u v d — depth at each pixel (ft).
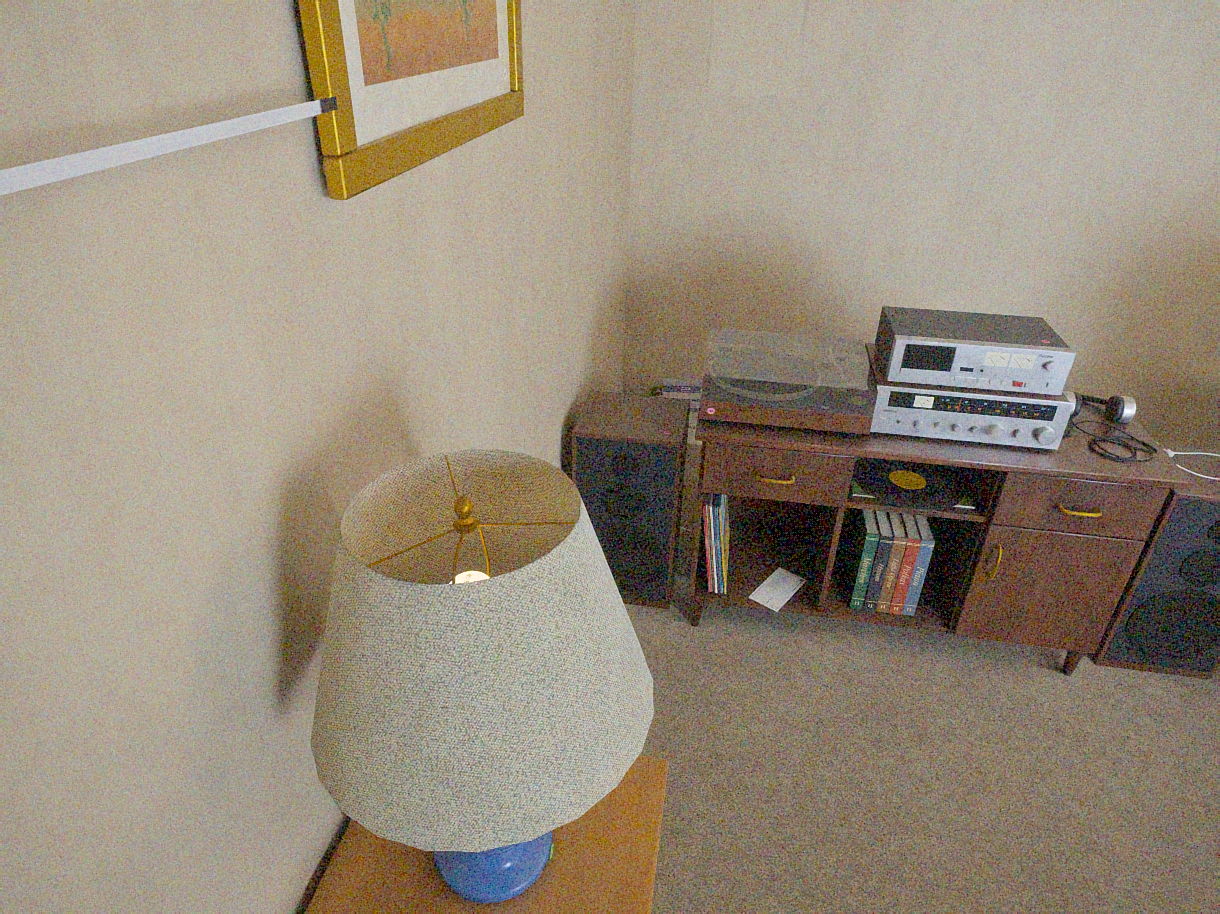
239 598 2.550
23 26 1.595
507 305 5.276
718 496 7.402
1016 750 6.729
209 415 2.304
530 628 2.251
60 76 1.692
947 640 7.872
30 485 1.723
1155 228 9.604
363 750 2.365
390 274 3.424
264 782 2.820
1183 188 9.339
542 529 3.074
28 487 1.718
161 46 1.970
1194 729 6.971
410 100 3.284
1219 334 10.096
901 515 7.411
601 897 3.192
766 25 9.215
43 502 1.761
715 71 9.547
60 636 1.847
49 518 1.781
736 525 8.745
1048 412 6.307
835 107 9.525
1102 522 6.483
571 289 7.334
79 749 1.940
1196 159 9.168
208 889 2.545
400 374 3.640
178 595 2.250
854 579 7.502
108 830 2.068
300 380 2.782
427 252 3.810
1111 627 7.383
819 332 10.965
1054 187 9.564
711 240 10.576
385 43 3.011
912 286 10.438
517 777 2.323
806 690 7.262
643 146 10.119
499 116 4.333
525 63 5.113
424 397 3.965
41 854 1.857
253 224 2.419
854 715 7.023
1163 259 9.763
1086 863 5.851
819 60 9.304
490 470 2.877
